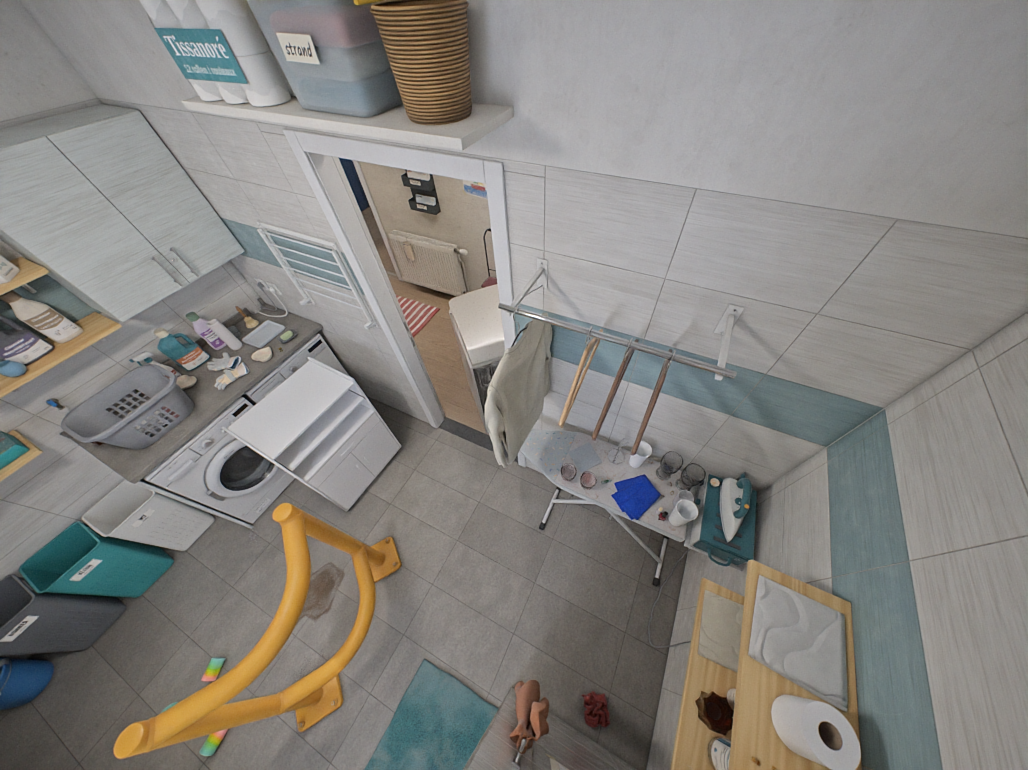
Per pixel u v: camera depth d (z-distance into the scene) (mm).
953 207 645
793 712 693
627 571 2186
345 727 1794
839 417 1090
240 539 2394
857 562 894
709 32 619
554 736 1353
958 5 496
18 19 1354
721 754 880
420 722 1788
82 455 1938
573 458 1712
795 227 775
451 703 1827
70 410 1789
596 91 754
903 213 681
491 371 2239
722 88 665
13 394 1650
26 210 1337
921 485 797
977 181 609
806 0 550
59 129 1362
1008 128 554
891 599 767
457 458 2712
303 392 1999
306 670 1942
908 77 561
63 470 1890
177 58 908
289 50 765
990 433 692
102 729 1823
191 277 1863
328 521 2448
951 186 627
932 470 784
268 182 1487
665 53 664
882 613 775
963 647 605
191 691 1905
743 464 1472
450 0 724
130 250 1624
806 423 1164
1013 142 562
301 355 2333
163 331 1959
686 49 648
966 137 579
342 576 2228
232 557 2324
